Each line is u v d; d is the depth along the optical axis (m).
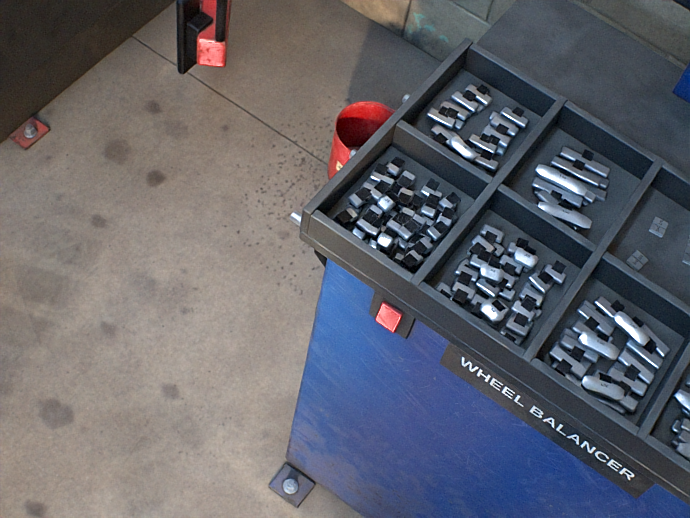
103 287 2.040
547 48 1.365
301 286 2.103
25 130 2.209
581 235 1.149
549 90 1.263
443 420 1.359
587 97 1.326
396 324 1.224
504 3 2.231
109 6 2.196
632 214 1.230
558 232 1.154
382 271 1.104
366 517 1.831
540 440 1.234
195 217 2.159
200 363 1.980
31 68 2.079
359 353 1.373
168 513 1.811
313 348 1.453
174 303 2.043
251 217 2.178
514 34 1.370
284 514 1.840
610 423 1.035
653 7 1.989
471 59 1.299
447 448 1.413
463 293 1.118
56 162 2.188
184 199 2.180
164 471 1.853
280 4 2.532
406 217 1.163
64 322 1.987
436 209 1.176
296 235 2.169
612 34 1.399
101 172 2.190
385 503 1.719
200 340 2.007
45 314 1.990
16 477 1.806
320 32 2.497
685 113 1.336
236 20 2.483
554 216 1.185
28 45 2.021
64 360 1.943
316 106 2.367
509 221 1.196
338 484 1.796
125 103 2.300
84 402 1.903
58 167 2.182
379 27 2.533
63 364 1.939
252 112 2.333
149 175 2.202
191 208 2.170
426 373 1.295
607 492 1.223
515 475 1.343
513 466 1.328
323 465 1.774
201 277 2.083
